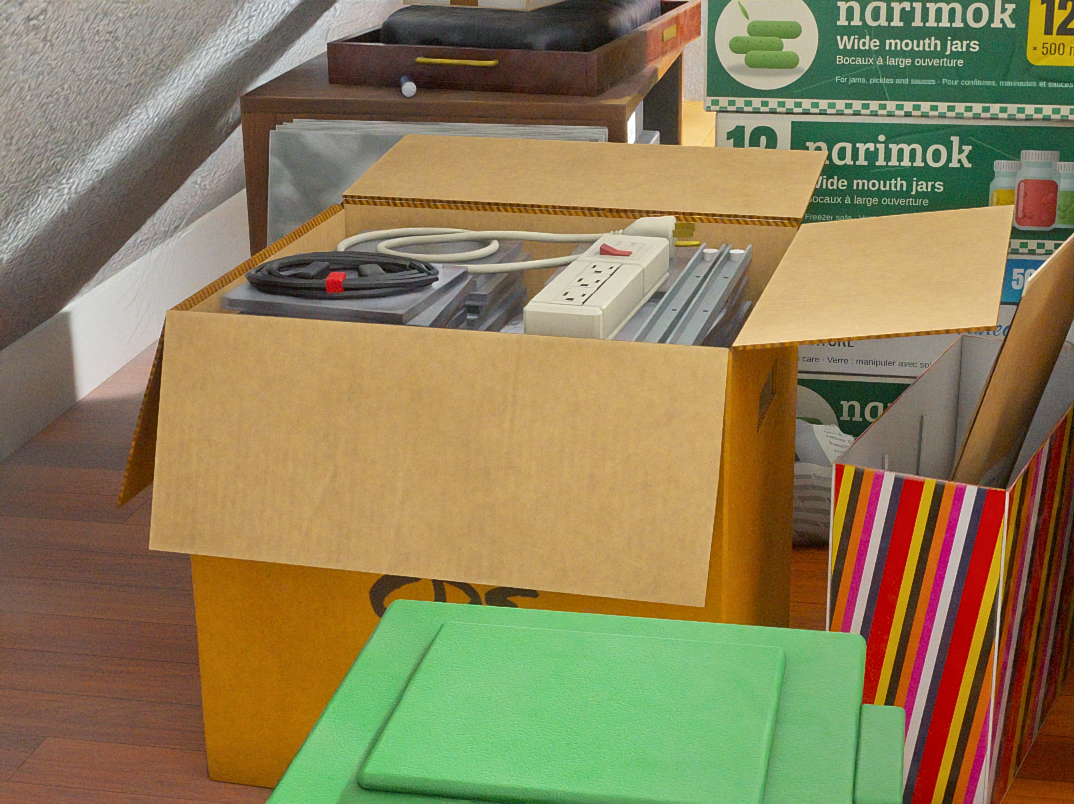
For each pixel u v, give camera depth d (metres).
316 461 1.292
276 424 1.300
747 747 0.859
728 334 1.457
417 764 0.849
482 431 1.262
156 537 1.322
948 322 1.201
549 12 1.936
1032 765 1.458
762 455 1.403
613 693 0.909
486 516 1.261
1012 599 1.336
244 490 1.305
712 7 1.797
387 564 1.278
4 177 1.434
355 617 1.368
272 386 1.302
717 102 1.826
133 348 2.443
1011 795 1.417
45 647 1.672
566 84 1.857
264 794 1.434
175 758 1.487
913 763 1.373
